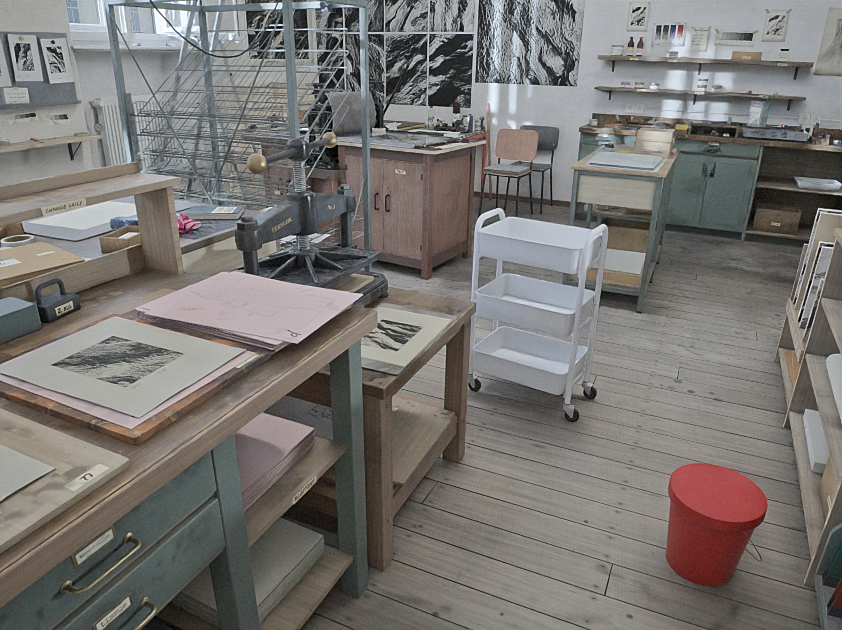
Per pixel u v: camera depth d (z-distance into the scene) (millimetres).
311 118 4411
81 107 4295
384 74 7021
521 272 4591
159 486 927
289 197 1917
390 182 4298
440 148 4099
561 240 2757
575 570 1911
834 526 1752
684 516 1800
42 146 3885
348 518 1686
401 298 2231
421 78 6854
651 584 1860
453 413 2319
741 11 5388
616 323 3729
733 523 1706
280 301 1444
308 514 2131
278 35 6041
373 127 4904
